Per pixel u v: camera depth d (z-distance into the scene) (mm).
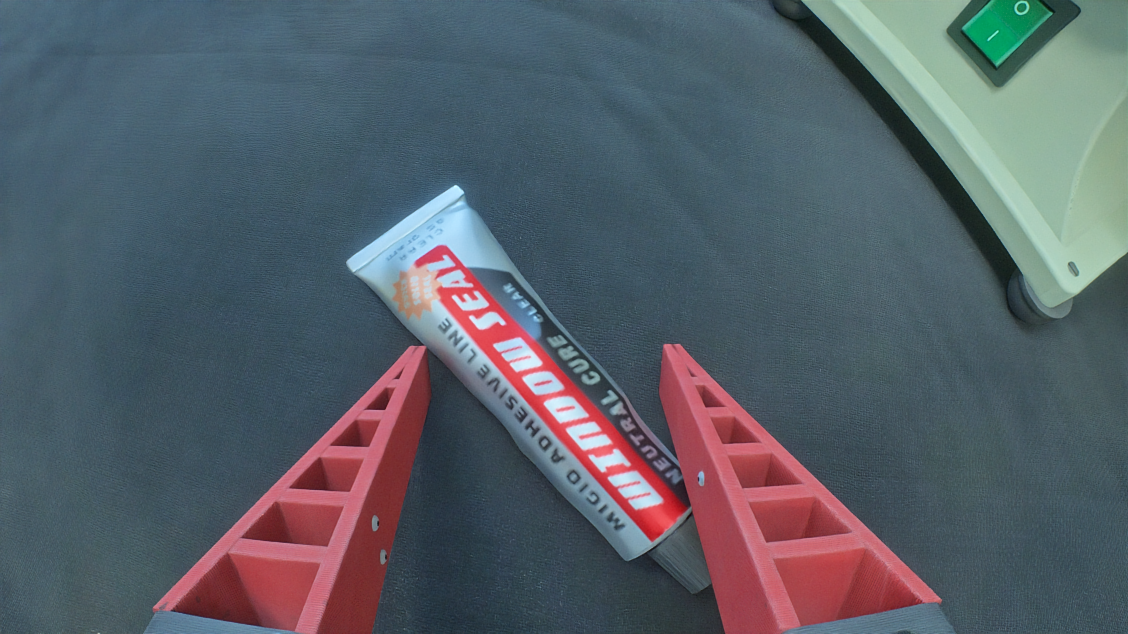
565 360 132
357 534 82
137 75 190
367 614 83
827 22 184
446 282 141
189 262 160
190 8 205
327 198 169
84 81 190
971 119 156
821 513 86
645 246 165
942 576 132
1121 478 141
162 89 187
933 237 170
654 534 116
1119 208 148
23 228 164
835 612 81
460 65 189
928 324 159
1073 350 157
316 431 143
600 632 128
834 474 143
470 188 171
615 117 182
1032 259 145
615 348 154
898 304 161
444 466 142
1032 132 140
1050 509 138
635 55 193
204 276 159
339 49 192
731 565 84
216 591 71
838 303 161
